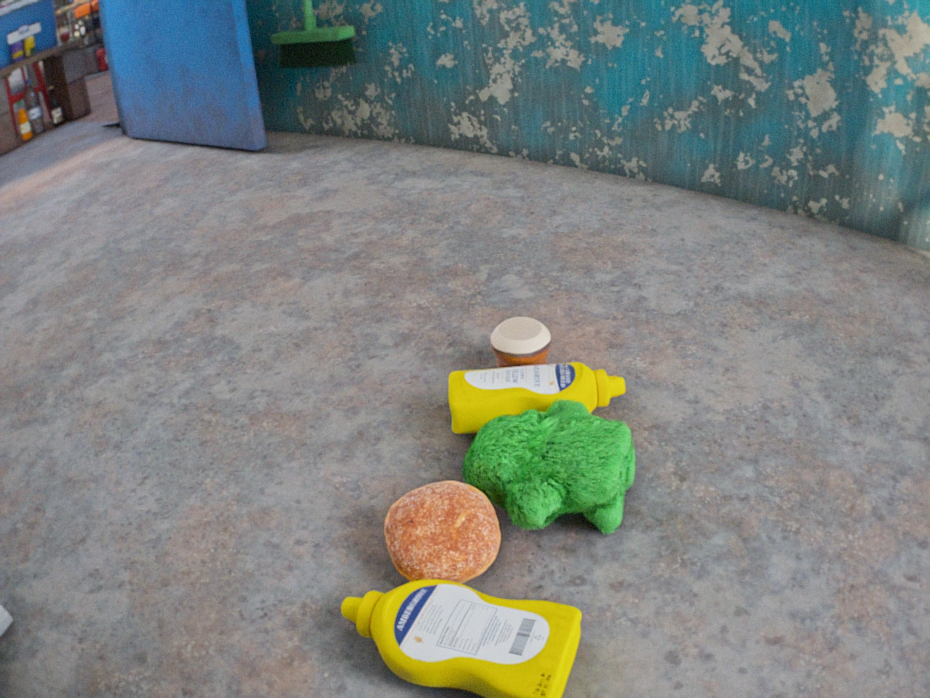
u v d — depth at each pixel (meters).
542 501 0.587
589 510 0.610
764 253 1.073
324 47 1.528
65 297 1.131
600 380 0.745
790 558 0.581
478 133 1.520
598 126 1.345
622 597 0.568
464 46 1.410
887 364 0.808
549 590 0.581
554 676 0.453
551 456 0.620
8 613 0.528
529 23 1.295
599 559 0.606
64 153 2.231
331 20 1.567
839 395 0.766
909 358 0.815
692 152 1.259
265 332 0.962
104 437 0.780
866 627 0.504
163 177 1.678
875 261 1.041
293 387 0.848
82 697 0.471
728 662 0.501
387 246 1.164
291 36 1.557
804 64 1.035
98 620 0.547
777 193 1.201
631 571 0.591
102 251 1.295
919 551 0.561
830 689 0.461
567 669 0.496
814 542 0.592
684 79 1.185
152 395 0.851
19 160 2.353
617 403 0.786
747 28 1.059
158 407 0.828
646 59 1.205
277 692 0.498
